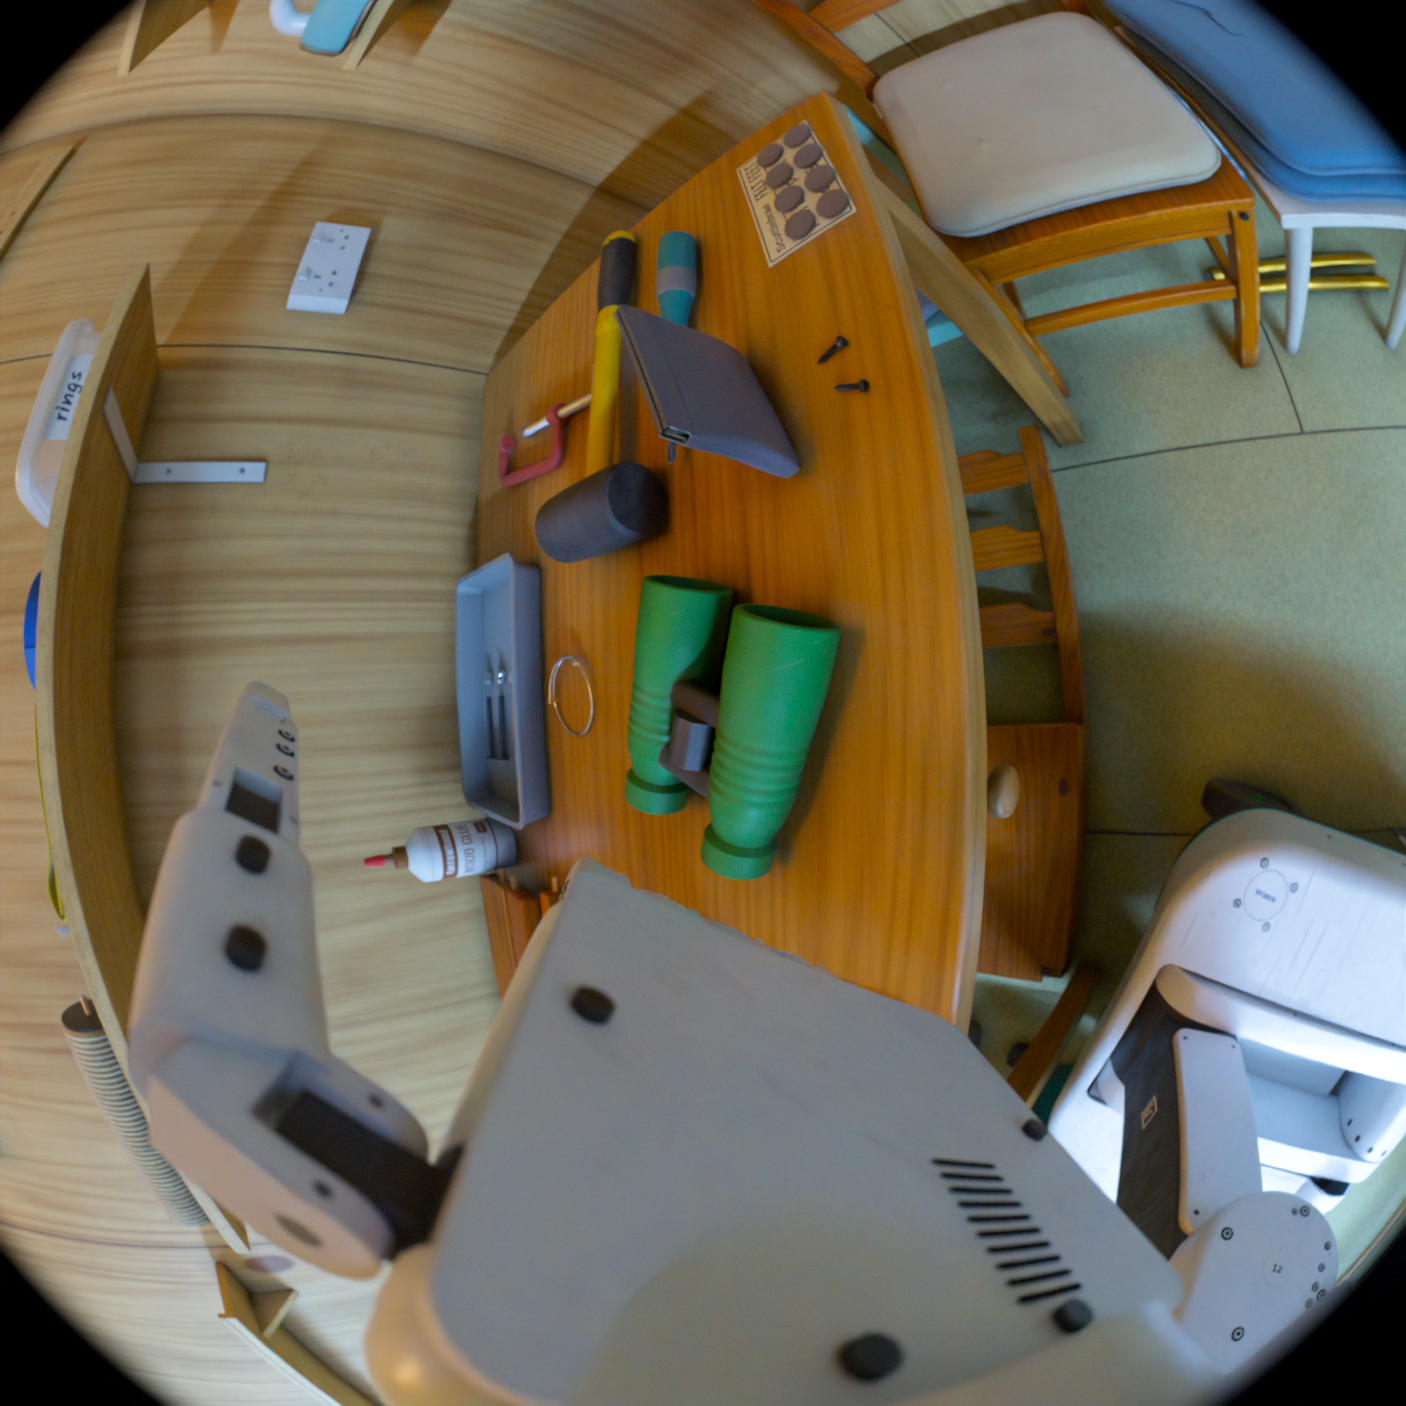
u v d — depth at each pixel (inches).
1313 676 19.14
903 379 10.10
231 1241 8.65
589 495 14.69
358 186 20.95
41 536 12.37
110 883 12.21
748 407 11.36
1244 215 8.59
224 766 2.31
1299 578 19.46
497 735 24.96
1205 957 14.63
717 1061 2.03
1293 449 18.24
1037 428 28.95
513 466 23.63
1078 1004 26.02
